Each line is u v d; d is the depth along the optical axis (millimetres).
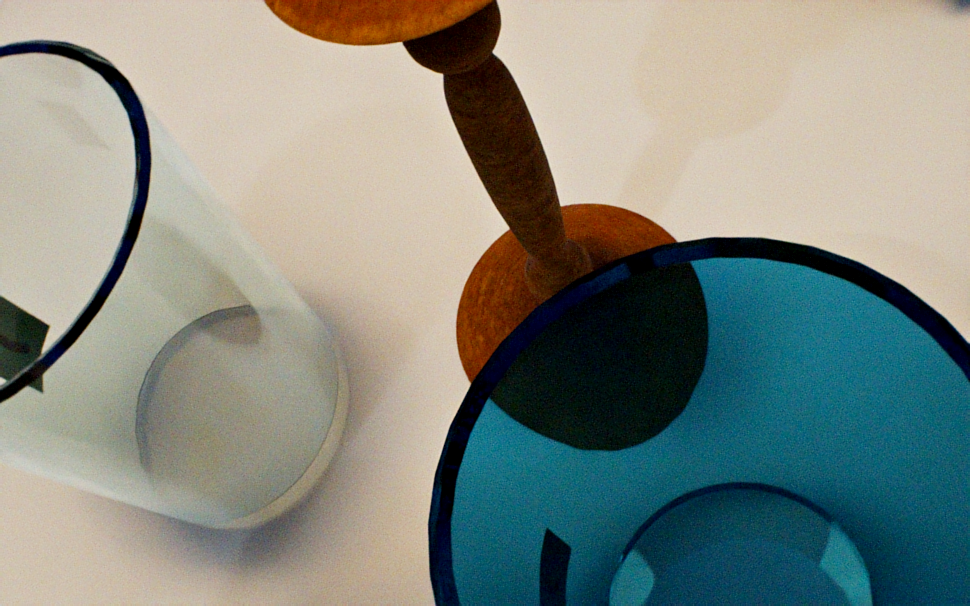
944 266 231
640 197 257
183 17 318
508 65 281
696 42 269
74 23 331
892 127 247
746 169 252
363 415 253
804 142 251
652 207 255
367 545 240
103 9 329
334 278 269
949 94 247
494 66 157
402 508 241
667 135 261
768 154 252
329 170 282
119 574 252
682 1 275
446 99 163
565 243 219
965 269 230
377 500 244
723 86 263
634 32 275
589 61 275
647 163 260
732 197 251
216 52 309
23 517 265
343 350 261
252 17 311
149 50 317
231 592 244
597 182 261
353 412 254
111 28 325
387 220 272
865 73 254
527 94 276
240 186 288
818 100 255
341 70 294
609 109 268
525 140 171
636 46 273
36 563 259
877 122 249
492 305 245
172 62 312
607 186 260
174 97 306
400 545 238
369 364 257
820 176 247
